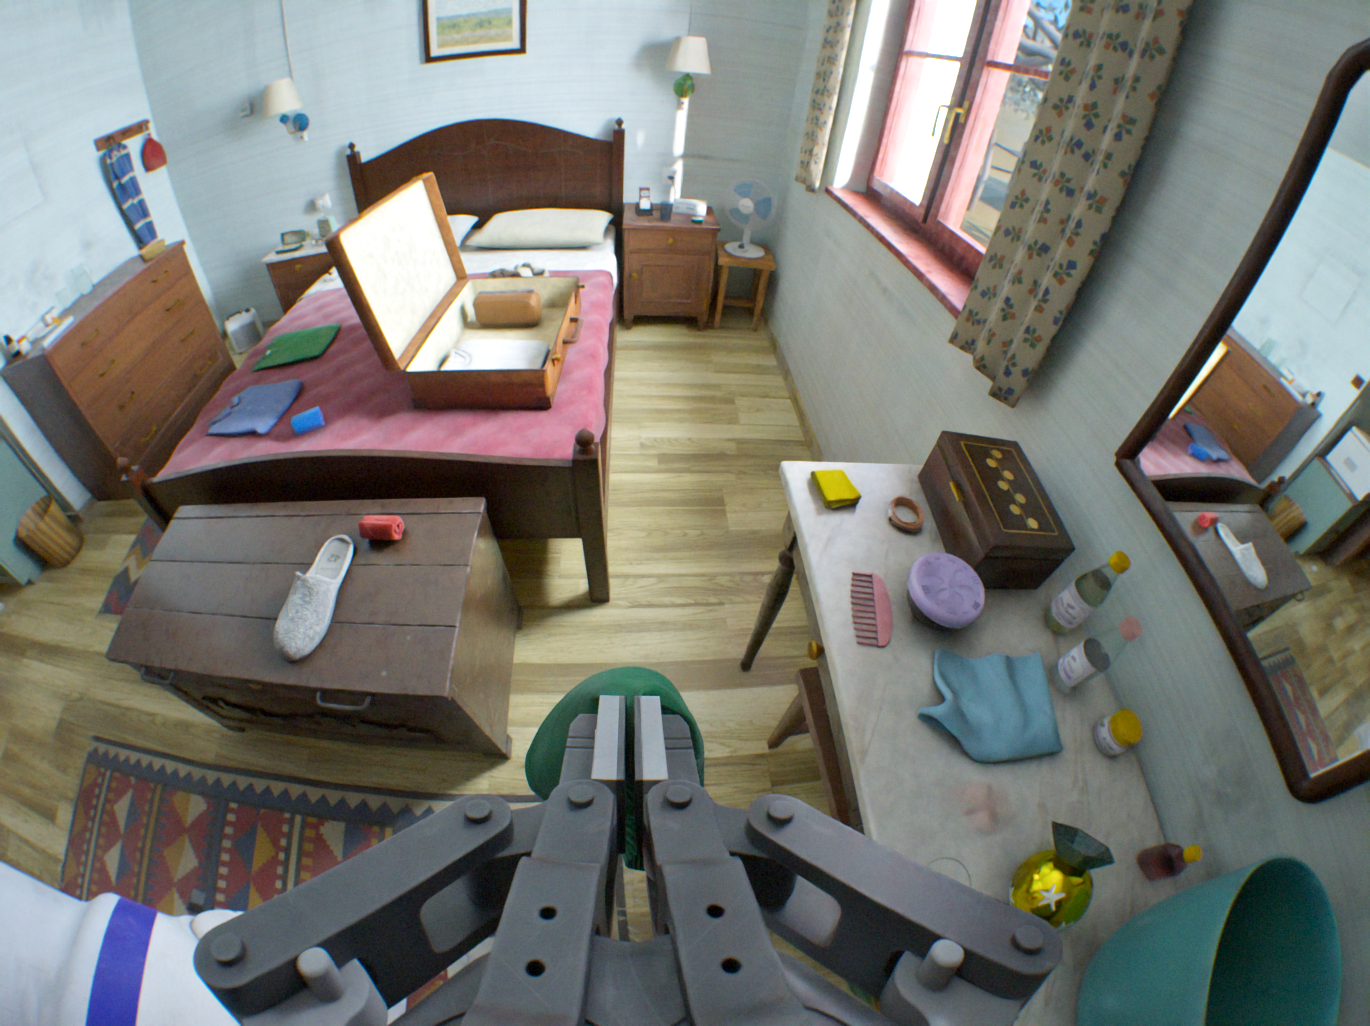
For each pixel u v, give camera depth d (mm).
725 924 54
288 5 1153
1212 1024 239
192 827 855
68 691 944
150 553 1371
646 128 2050
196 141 1477
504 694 1197
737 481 1913
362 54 1479
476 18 1483
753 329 2669
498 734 1107
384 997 51
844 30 1225
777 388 2340
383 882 57
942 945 52
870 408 1545
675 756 107
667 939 57
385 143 1864
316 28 1299
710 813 83
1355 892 175
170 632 740
